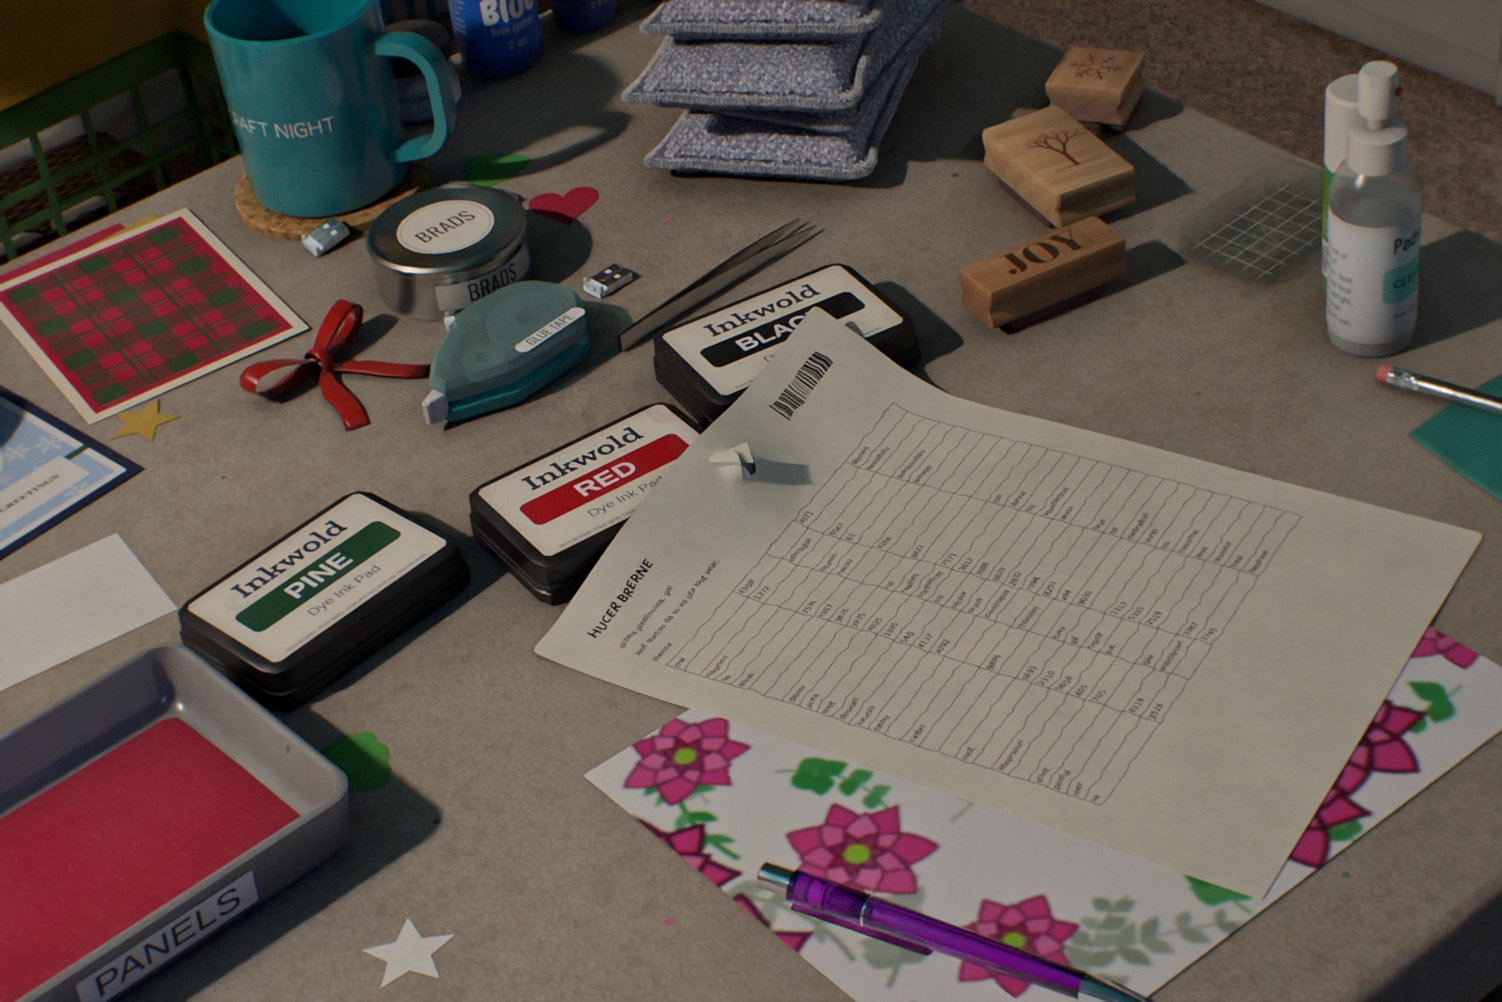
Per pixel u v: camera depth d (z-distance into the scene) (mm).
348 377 1208
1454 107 2699
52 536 1140
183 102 2659
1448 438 1082
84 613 1095
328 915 946
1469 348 1129
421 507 1126
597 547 1062
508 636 1054
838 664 1016
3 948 945
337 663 1040
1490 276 1168
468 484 1135
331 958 929
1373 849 914
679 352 1157
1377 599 1010
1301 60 2806
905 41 1316
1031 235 1235
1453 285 1166
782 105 1240
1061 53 1363
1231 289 1183
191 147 2679
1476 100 2705
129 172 2642
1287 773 945
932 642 1020
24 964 937
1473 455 1072
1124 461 1094
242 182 1346
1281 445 1092
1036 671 1001
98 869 970
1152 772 953
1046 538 1061
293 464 1160
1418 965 878
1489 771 936
